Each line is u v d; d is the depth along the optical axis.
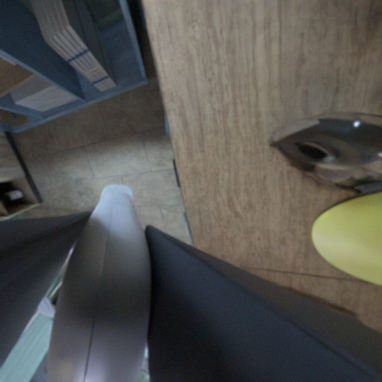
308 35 0.116
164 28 0.145
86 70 0.681
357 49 0.110
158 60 0.155
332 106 0.124
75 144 1.211
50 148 1.323
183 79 0.154
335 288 0.174
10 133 1.437
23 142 1.418
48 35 0.487
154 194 1.118
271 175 0.157
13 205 1.682
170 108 0.167
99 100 0.988
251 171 0.162
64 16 0.450
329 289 0.177
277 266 0.189
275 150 0.148
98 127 1.083
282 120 0.138
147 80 0.863
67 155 1.283
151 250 0.051
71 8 0.491
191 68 0.148
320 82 0.122
